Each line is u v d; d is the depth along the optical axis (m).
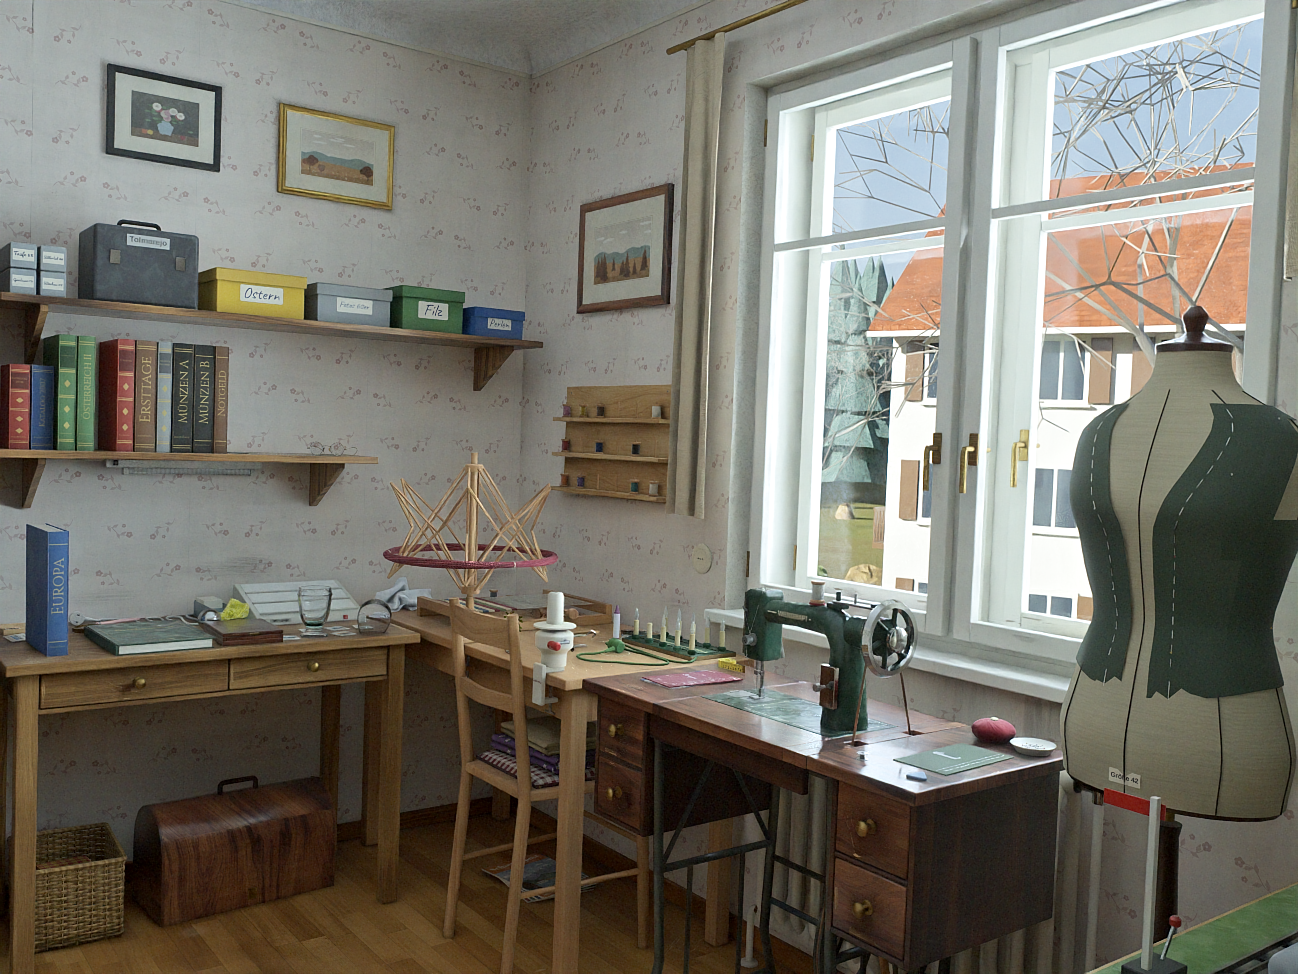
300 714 3.548
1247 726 1.639
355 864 3.451
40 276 2.840
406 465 3.713
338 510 3.585
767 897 2.614
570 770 2.679
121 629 2.901
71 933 2.839
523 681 2.869
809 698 2.439
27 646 2.775
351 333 3.400
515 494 3.961
